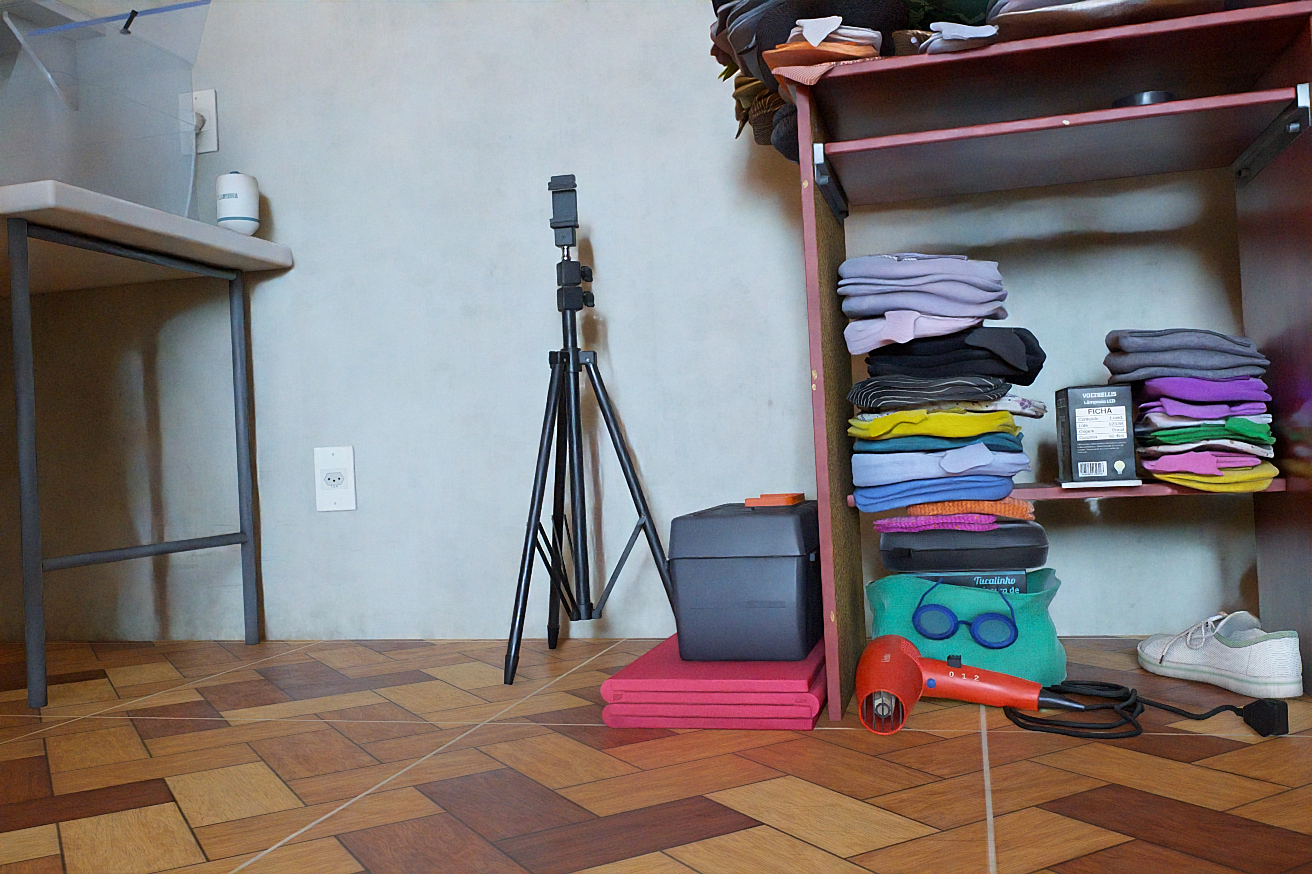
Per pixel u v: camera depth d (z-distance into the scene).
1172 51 1.269
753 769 1.129
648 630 1.968
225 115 2.192
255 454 2.176
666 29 1.957
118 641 2.251
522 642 1.987
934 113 1.463
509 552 2.037
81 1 2.281
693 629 1.404
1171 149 1.379
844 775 1.093
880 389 1.413
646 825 0.975
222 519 2.196
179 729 1.438
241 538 2.094
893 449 1.407
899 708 1.340
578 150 2.001
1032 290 1.798
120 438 2.259
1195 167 1.481
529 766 1.182
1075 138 1.304
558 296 1.740
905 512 1.852
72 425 2.289
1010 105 1.445
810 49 1.294
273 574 2.166
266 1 2.168
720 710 1.291
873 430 1.390
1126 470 1.397
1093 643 1.707
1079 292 1.780
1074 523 1.782
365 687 1.651
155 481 2.237
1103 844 0.876
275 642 2.133
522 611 1.619
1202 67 1.331
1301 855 0.834
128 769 1.252
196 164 2.210
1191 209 1.737
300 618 2.151
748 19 1.327
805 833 0.935
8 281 2.136
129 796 1.145
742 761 1.160
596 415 1.993
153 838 1.007
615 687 1.324
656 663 1.409
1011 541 1.389
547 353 2.017
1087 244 1.776
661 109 1.960
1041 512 1.796
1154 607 1.752
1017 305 1.805
